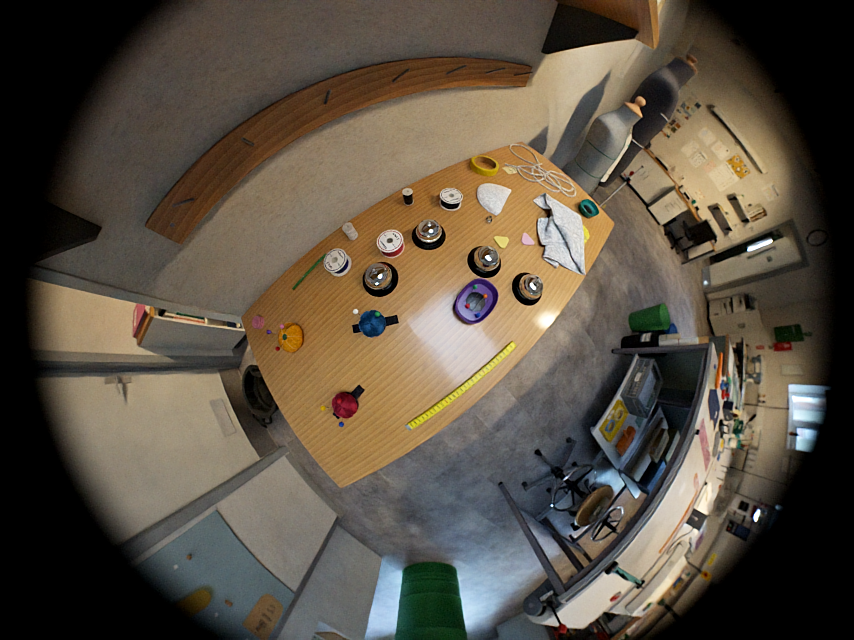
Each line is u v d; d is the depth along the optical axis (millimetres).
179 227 115
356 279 394
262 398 1031
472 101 316
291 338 314
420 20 99
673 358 834
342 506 818
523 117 459
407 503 873
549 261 415
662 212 1605
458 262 411
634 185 1882
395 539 732
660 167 1262
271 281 390
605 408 1077
